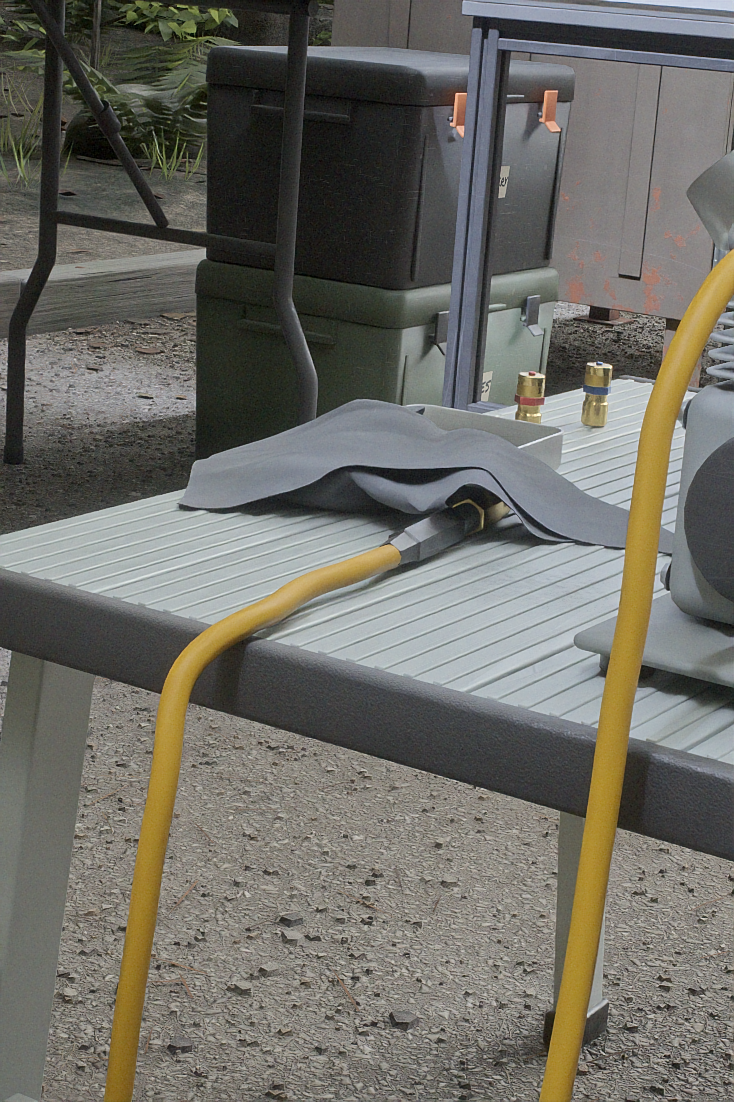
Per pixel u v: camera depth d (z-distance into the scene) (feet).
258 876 6.140
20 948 3.427
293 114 9.401
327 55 10.562
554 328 15.724
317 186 10.214
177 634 2.965
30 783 3.368
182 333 14.377
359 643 2.956
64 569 3.196
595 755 2.555
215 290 10.604
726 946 5.916
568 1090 2.602
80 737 3.448
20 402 10.545
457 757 2.758
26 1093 3.513
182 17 23.324
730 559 2.830
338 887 6.107
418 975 5.617
